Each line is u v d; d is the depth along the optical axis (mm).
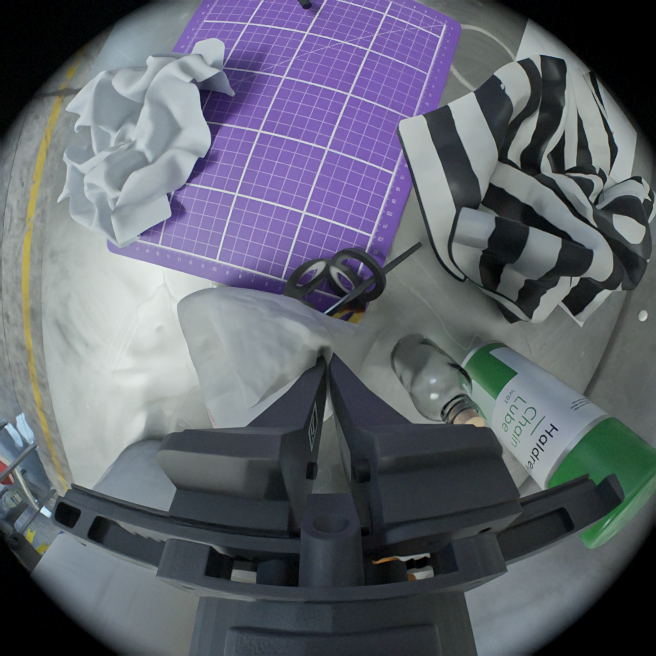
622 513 58
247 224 175
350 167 165
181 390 219
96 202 138
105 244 172
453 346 217
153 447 223
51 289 178
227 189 166
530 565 224
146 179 133
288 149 159
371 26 121
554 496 52
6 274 917
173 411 226
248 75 135
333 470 256
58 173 143
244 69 133
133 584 98
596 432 92
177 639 82
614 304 214
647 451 65
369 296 185
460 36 123
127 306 191
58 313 187
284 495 53
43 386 1176
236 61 129
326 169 165
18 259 904
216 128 149
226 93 131
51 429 1293
